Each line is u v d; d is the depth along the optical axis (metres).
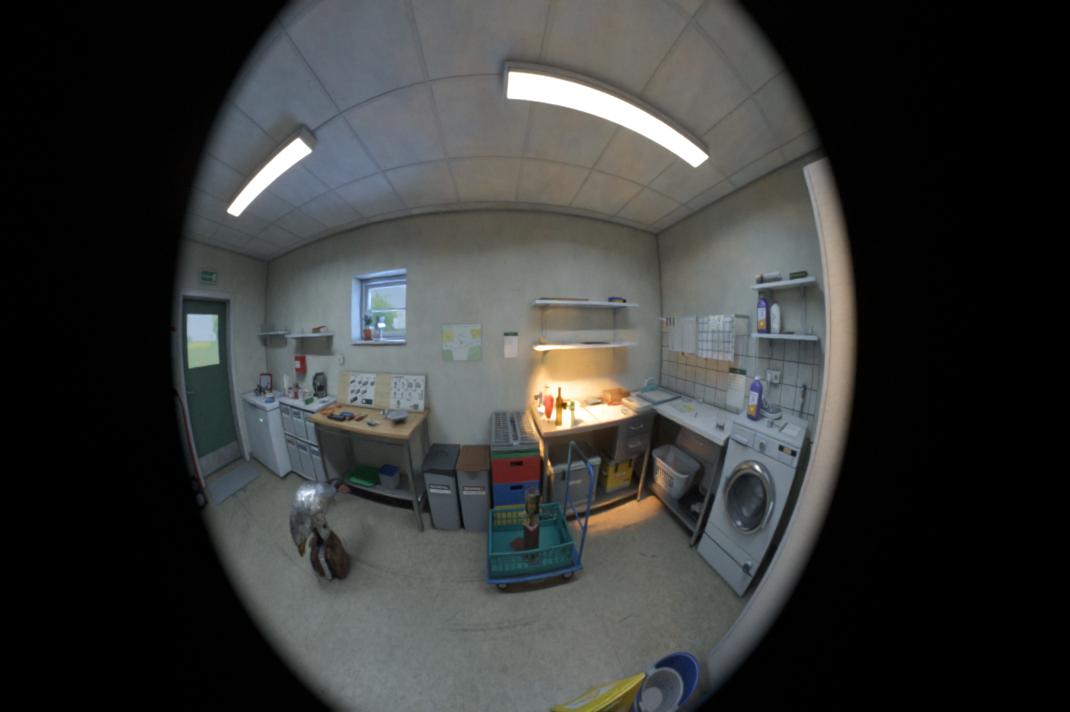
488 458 1.702
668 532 1.183
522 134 1.093
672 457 1.769
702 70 0.342
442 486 1.525
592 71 0.622
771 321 0.697
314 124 0.553
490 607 0.903
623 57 0.501
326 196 1.187
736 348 1.133
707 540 0.795
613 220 2.116
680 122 0.700
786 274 0.549
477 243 2.029
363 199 1.445
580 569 1.042
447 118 0.917
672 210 1.629
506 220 2.051
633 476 2.091
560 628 0.736
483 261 2.040
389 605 0.735
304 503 0.693
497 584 1.033
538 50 0.563
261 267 1.509
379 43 0.379
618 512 1.627
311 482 0.845
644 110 0.692
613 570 1.059
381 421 1.577
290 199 0.953
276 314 1.727
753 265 0.889
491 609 0.889
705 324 1.373
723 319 1.046
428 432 2.021
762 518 0.377
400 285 2.189
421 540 1.375
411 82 0.634
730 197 1.012
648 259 2.229
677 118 0.686
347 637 0.375
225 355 0.861
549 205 1.949
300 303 1.796
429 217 1.971
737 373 1.107
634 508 1.612
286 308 1.758
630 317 2.213
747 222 0.879
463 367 2.045
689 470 1.473
